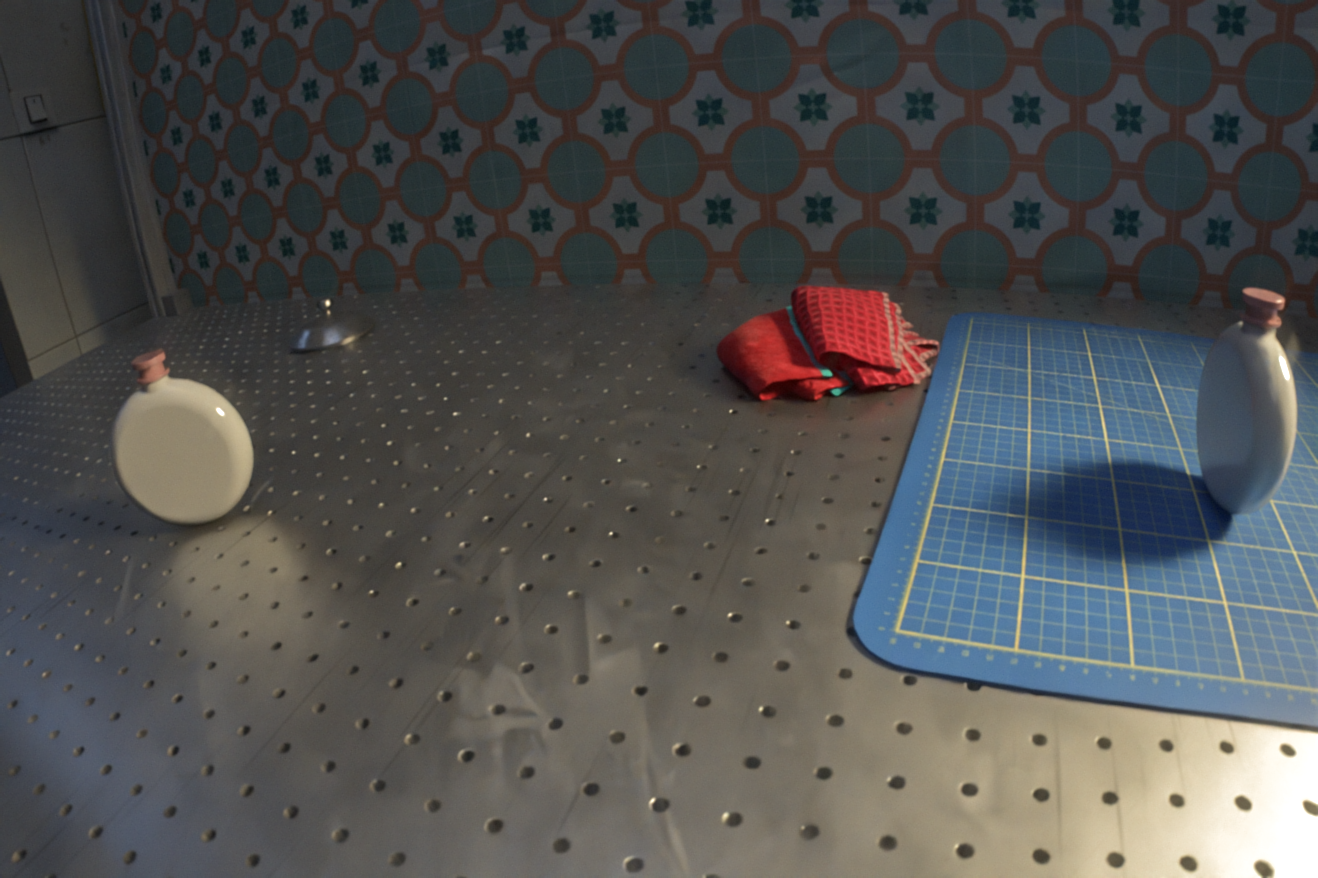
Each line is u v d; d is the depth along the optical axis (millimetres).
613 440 483
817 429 465
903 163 669
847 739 250
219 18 832
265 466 507
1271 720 208
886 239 709
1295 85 486
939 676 269
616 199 785
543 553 377
